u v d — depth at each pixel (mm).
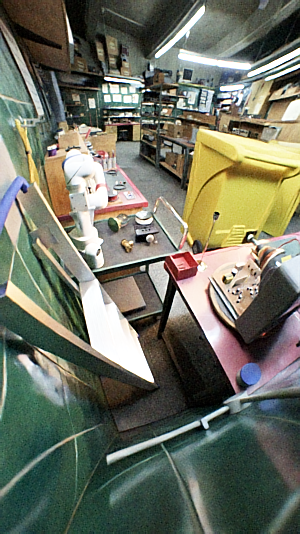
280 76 4371
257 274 777
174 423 669
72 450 304
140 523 190
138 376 745
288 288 394
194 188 1846
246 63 4074
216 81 5854
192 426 383
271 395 289
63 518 253
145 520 189
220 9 3777
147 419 1059
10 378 209
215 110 6405
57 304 683
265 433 223
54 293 680
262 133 3243
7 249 324
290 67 3850
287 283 395
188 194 1991
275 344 641
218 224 1762
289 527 137
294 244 1098
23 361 270
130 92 5340
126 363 748
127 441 575
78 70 4437
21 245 415
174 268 838
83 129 2647
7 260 317
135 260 943
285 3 3535
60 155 823
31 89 765
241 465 188
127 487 251
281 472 166
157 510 190
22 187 388
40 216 475
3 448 168
